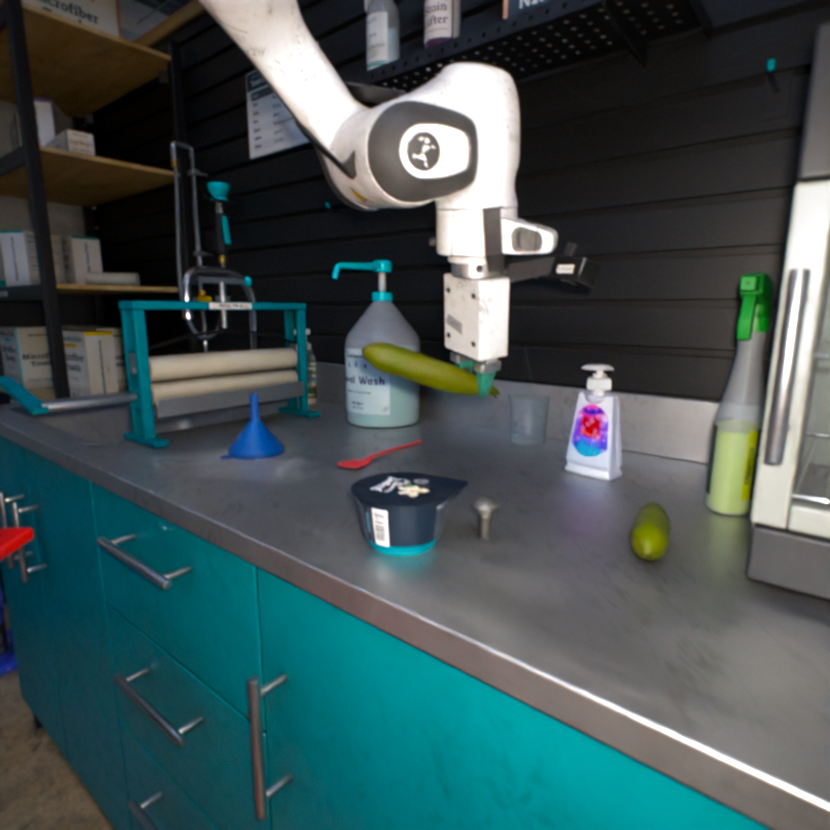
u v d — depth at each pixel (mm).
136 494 743
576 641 397
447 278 633
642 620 424
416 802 481
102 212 2116
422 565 513
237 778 701
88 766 1141
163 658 797
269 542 562
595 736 343
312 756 578
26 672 1377
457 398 1140
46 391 1818
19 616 1334
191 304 976
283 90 539
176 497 694
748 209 780
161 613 777
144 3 1829
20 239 1654
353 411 1109
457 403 1142
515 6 790
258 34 487
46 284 1408
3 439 1181
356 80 949
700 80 793
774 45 733
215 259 1666
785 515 439
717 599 455
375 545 534
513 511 651
